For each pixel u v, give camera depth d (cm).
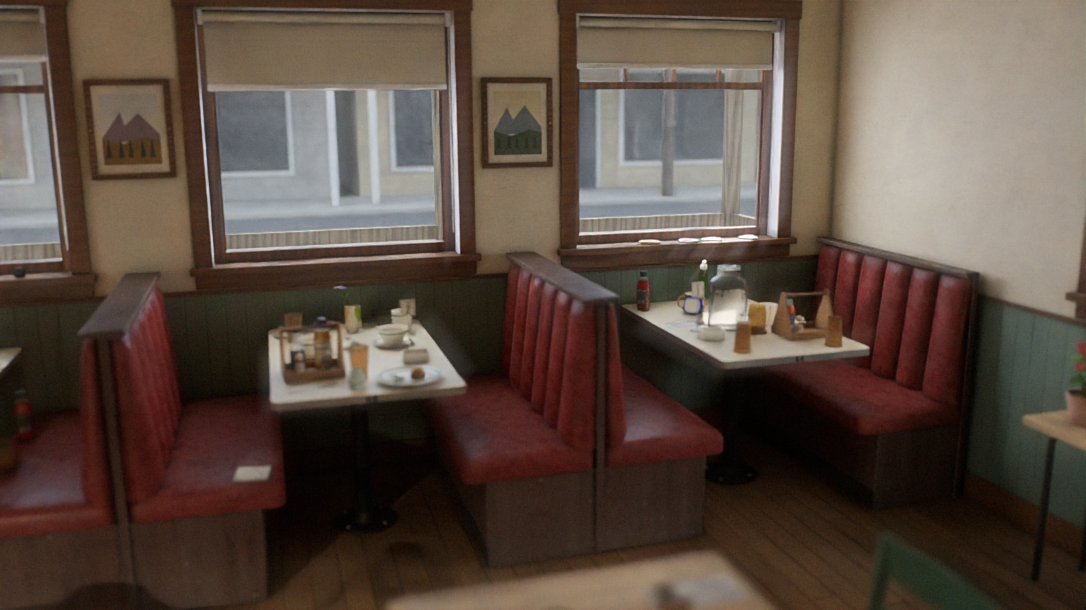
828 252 504.2
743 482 446.3
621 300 492.5
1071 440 328.3
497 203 463.1
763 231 520.3
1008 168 391.3
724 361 380.0
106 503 319.9
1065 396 369.9
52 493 324.7
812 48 495.6
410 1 430.3
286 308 443.4
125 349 313.8
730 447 452.5
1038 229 378.0
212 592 337.1
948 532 393.2
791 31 488.6
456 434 385.1
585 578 206.2
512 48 449.9
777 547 382.1
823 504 422.8
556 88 460.1
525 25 449.5
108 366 310.5
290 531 399.3
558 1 450.4
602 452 370.2
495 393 436.3
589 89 476.0
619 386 369.3
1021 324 390.1
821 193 514.5
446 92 455.1
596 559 373.5
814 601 340.0
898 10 451.9
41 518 313.9
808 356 390.0
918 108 443.4
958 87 416.4
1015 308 392.7
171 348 414.7
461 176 453.8
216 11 418.3
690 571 208.9
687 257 497.4
